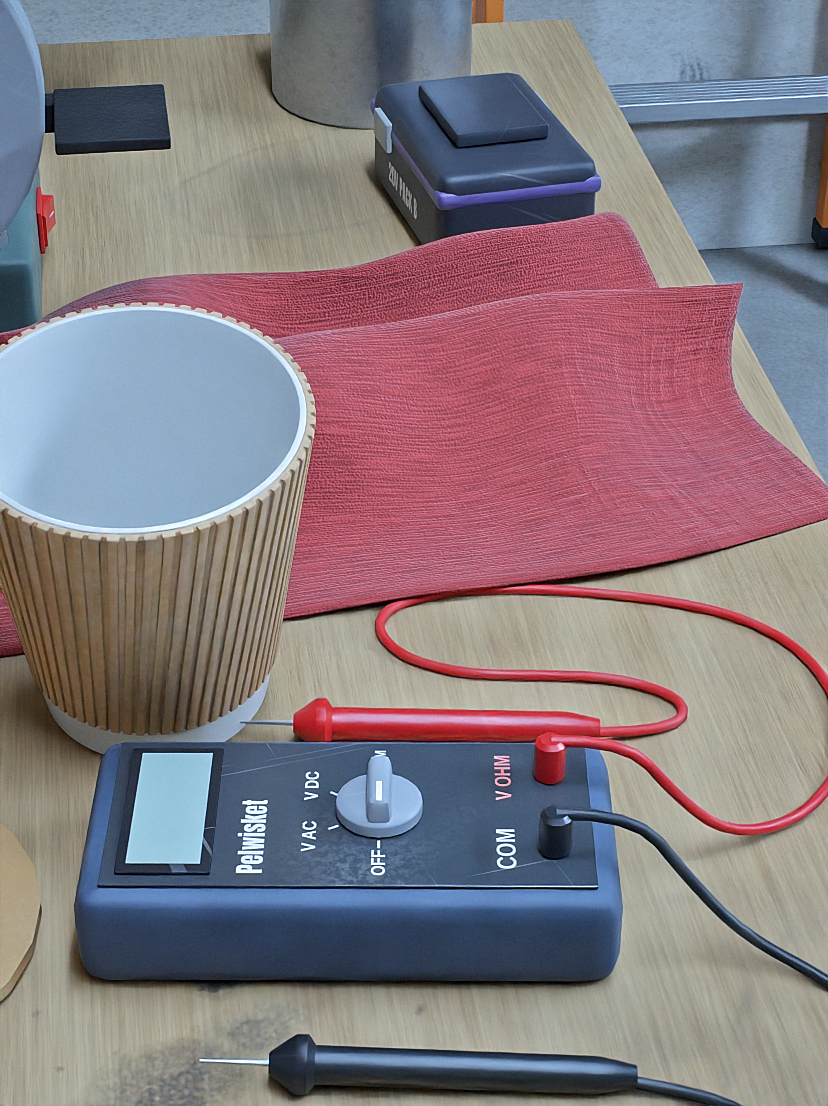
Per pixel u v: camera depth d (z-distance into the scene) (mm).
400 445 835
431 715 722
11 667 763
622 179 1087
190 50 1223
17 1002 634
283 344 838
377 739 724
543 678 756
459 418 851
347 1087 608
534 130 1001
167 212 1056
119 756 671
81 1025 626
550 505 830
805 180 3046
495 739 723
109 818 648
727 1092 606
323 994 636
